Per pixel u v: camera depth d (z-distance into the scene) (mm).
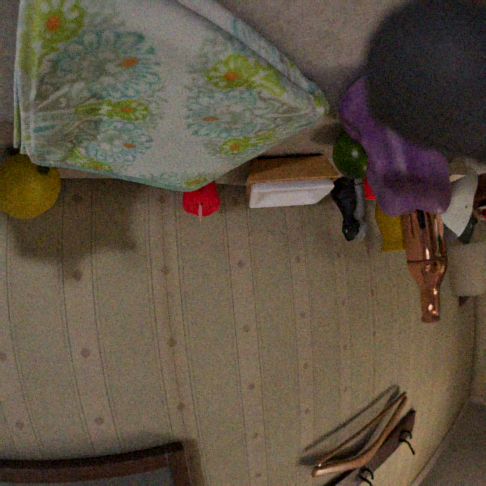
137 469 256
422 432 693
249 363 391
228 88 121
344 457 466
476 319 1168
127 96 121
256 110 143
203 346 361
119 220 333
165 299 347
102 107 127
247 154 204
